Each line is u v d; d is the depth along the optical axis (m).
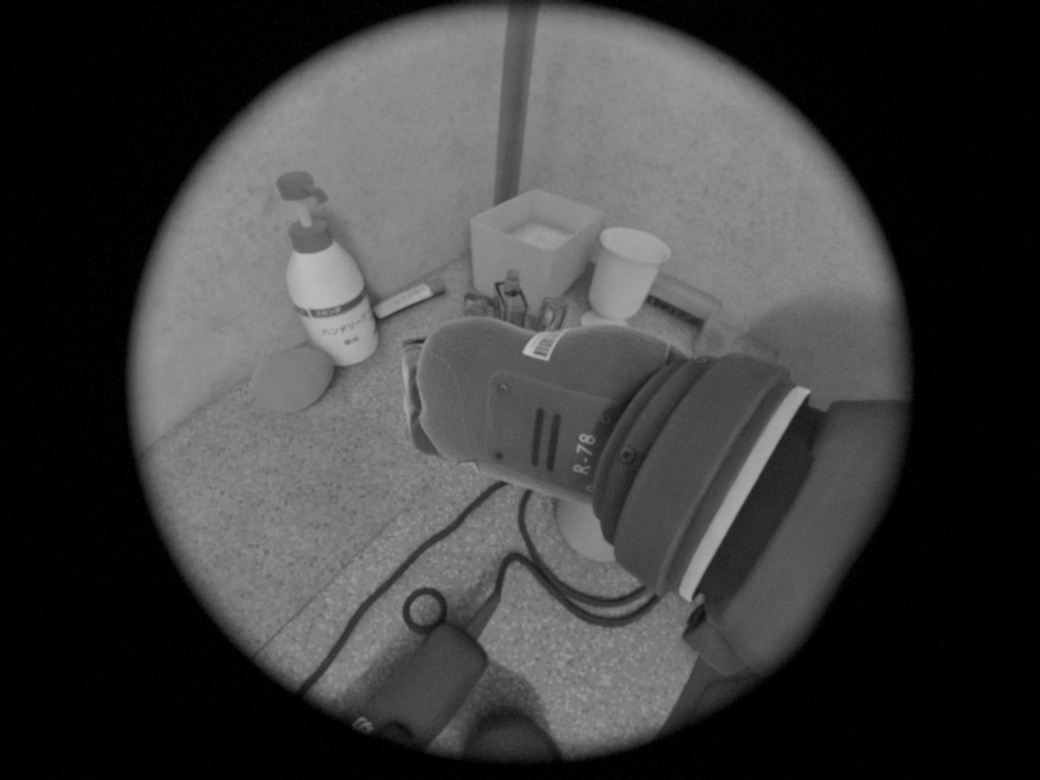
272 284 0.327
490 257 0.429
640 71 0.375
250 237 0.284
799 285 0.421
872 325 0.385
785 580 0.056
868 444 0.051
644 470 0.065
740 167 0.383
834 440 0.054
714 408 0.063
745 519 0.058
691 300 0.464
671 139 0.409
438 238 0.494
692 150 0.403
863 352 0.411
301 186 0.243
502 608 0.237
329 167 0.310
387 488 0.284
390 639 0.215
